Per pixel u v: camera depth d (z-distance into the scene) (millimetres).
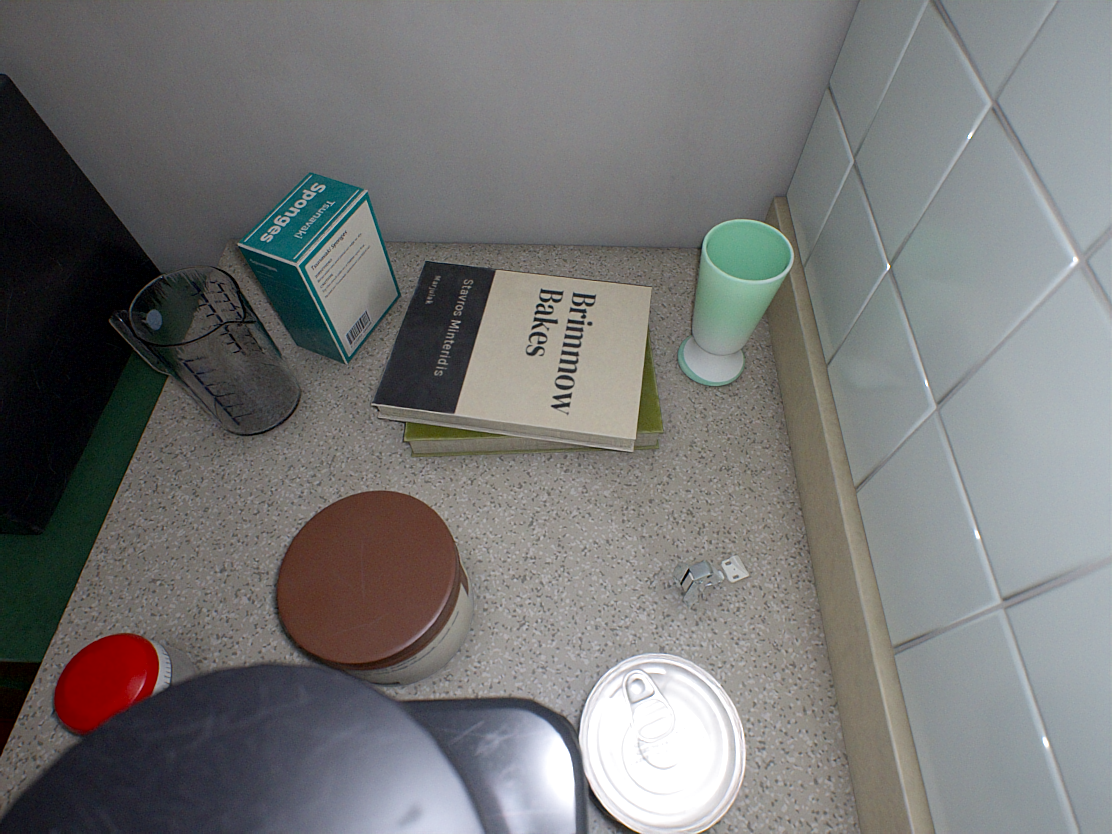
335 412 559
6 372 493
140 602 471
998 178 297
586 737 325
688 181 595
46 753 419
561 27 478
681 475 526
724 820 399
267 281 515
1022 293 279
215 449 540
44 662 449
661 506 511
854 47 457
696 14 467
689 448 539
